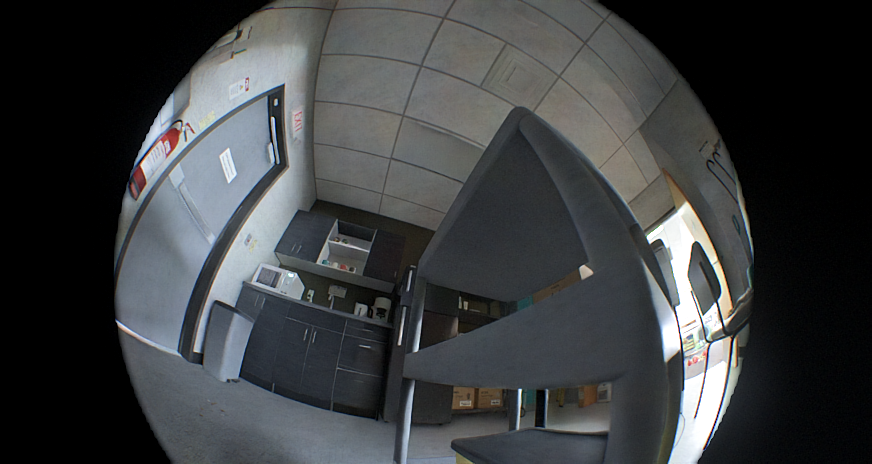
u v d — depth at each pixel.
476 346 0.219
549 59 0.805
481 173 0.332
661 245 0.284
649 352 0.054
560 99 1.164
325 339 1.509
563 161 0.140
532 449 0.260
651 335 0.057
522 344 0.151
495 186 0.343
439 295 1.988
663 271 0.365
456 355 0.259
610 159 1.528
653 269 0.262
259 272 1.549
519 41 0.728
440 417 1.459
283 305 1.470
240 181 1.060
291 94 0.954
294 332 1.421
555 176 0.151
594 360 0.085
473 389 1.972
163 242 0.344
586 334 0.096
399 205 2.840
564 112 1.278
